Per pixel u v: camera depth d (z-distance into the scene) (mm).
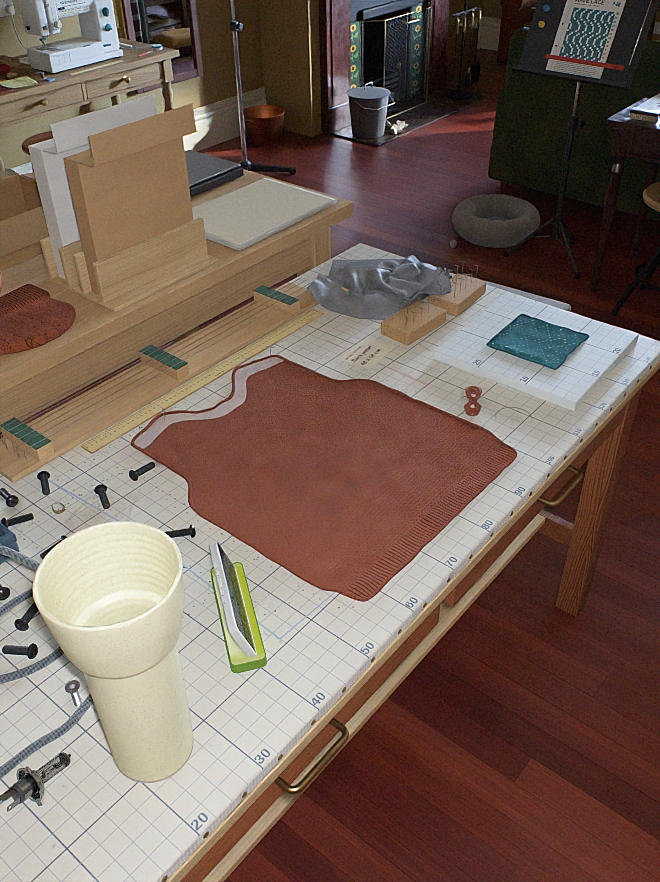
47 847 884
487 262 3776
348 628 1111
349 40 5067
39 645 1097
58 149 1506
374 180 4613
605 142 3761
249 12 4969
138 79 3929
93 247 1576
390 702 1944
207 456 1403
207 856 992
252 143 5134
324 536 1243
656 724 1886
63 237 1640
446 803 1746
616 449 1799
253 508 1296
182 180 1677
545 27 3290
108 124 1568
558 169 3979
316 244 2049
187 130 1579
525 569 2272
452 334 1716
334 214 1993
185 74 4742
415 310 1738
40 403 1593
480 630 2108
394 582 1175
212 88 4973
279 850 1674
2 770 945
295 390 1552
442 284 1761
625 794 1756
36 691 1040
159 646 794
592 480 1883
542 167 4033
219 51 4907
